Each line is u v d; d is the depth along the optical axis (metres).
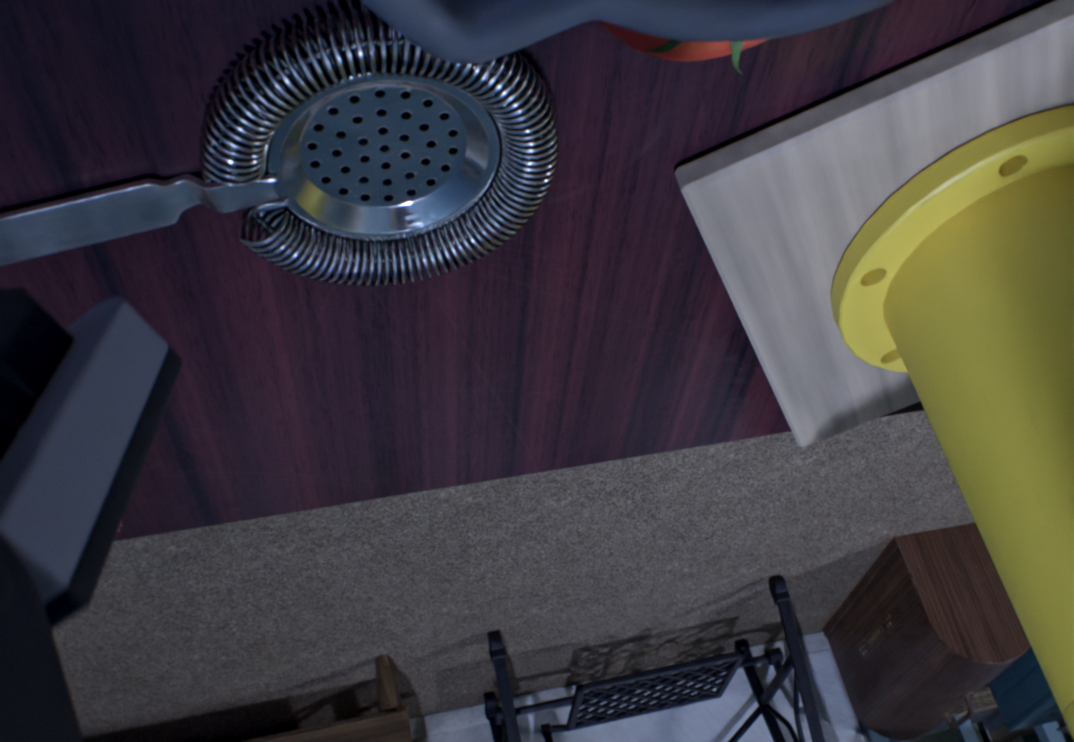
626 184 0.338
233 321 0.343
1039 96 0.336
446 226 0.321
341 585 1.862
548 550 1.957
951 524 2.364
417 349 0.379
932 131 0.336
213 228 0.309
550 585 2.086
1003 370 0.337
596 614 2.268
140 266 0.314
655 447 0.480
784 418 0.488
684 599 2.325
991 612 2.285
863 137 0.331
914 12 0.310
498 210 0.313
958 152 0.344
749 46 0.251
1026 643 2.263
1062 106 0.342
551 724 2.553
